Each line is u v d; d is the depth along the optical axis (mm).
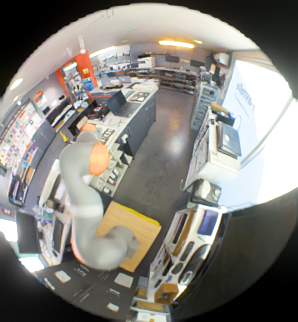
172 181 1762
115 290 413
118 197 1675
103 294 281
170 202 1600
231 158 801
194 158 1603
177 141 2146
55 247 485
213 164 804
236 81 855
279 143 269
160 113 2615
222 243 365
